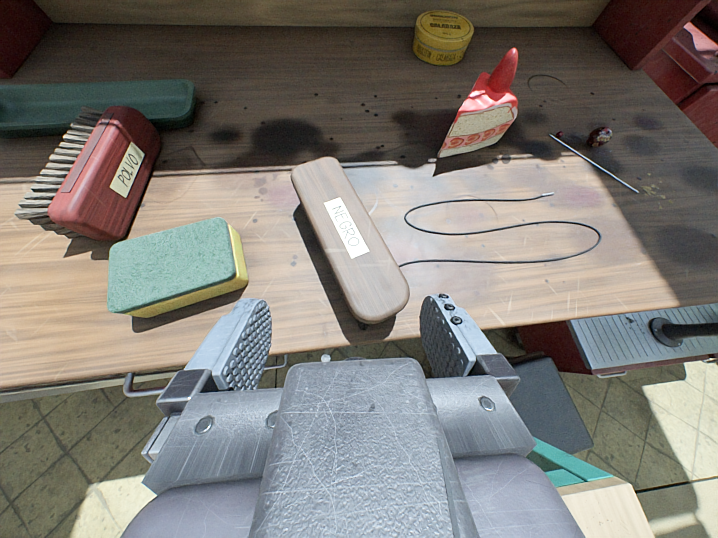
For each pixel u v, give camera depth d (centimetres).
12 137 26.5
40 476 71.9
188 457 5.2
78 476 72.3
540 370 61.7
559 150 30.6
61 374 18.1
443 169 28.3
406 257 23.4
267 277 21.9
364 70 35.4
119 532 68.0
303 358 88.2
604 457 80.9
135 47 34.6
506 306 22.0
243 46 36.2
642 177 29.4
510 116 25.8
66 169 20.5
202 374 7.5
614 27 40.5
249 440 5.5
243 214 24.5
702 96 42.1
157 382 82.9
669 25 34.2
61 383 34.0
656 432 84.7
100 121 22.0
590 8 41.5
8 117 27.5
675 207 27.8
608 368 62.2
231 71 33.6
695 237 26.2
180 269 18.5
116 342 19.1
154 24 37.1
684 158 31.2
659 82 46.2
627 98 35.8
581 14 42.1
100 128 21.6
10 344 18.7
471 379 7.2
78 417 78.0
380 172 27.6
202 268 18.6
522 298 22.4
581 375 90.9
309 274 22.2
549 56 39.4
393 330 20.6
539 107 33.9
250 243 23.2
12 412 77.7
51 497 70.2
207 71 33.3
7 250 21.7
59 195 18.7
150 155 25.5
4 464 72.6
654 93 36.6
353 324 20.6
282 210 24.9
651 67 47.1
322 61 35.7
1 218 22.9
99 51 33.8
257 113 30.5
